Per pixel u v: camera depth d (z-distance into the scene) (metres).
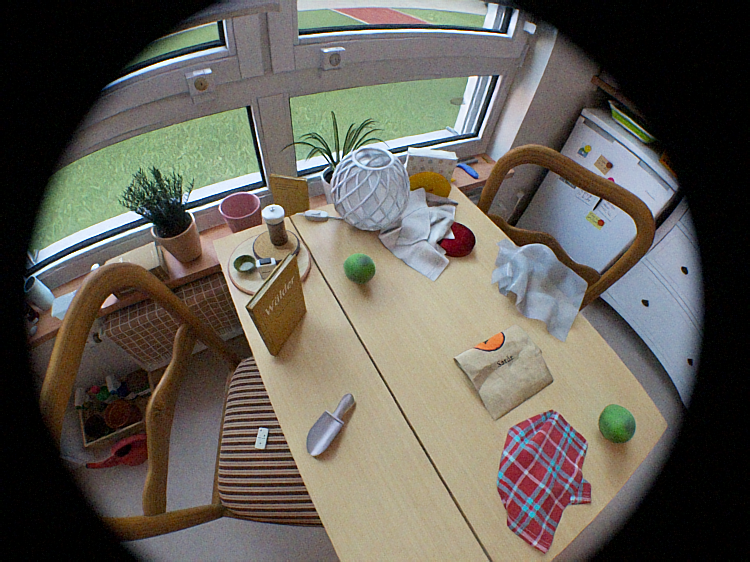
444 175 0.771
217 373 1.270
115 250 0.860
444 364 0.575
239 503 0.634
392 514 0.436
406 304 0.642
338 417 0.491
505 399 0.532
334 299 0.636
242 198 0.915
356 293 0.649
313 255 0.697
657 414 0.538
